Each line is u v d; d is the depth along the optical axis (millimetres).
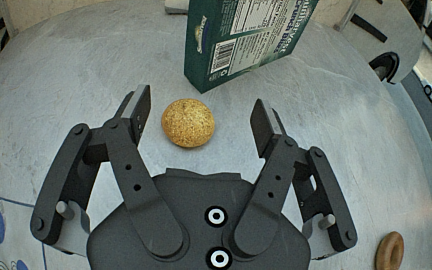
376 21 916
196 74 270
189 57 260
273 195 62
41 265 100
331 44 567
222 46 230
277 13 244
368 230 221
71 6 400
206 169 231
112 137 70
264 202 59
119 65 294
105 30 349
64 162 54
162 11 432
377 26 961
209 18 183
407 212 254
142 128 105
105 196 184
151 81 287
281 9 241
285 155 85
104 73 278
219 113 280
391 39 1071
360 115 372
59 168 51
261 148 109
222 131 265
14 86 212
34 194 147
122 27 363
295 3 248
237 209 61
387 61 1390
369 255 195
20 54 262
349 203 243
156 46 338
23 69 240
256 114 123
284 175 69
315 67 425
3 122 167
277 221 52
